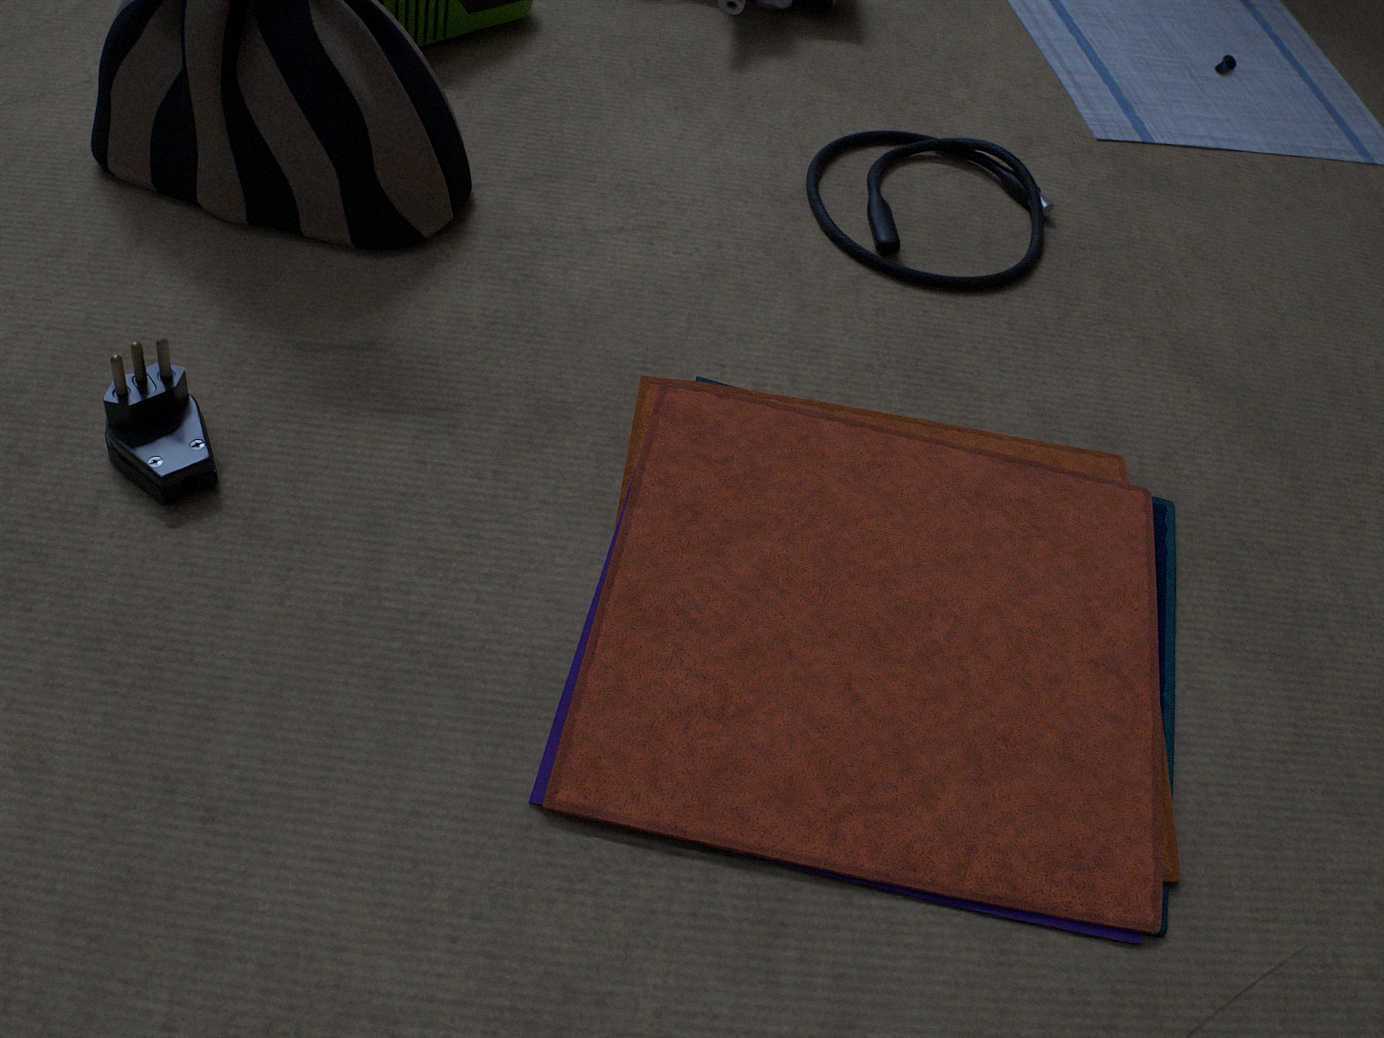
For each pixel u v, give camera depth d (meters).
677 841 0.560
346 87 0.698
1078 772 0.597
